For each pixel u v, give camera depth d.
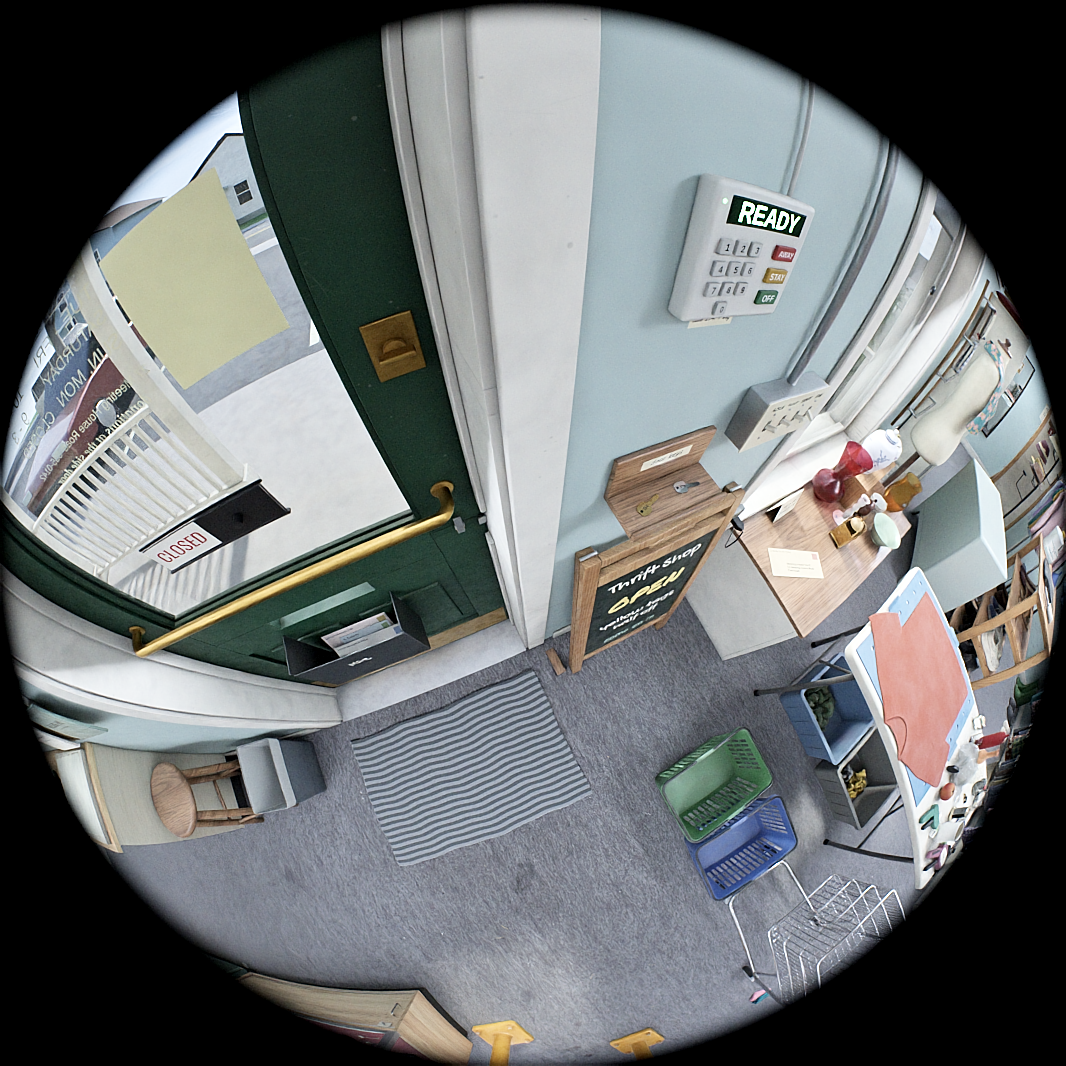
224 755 1.132
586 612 0.905
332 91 0.100
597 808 1.190
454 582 1.005
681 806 1.168
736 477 0.801
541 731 1.342
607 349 0.301
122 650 0.435
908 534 1.748
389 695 1.407
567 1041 0.502
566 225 0.174
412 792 1.212
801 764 1.195
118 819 0.369
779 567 1.049
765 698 1.362
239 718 0.763
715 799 1.171
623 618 1.132
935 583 1.295
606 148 0.140
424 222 0.226
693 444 0.515
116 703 0.367
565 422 0.348
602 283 0.236
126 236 0.093
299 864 0.997
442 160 0.136
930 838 0.388
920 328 0.737
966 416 0.754
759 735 1.286
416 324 0.342
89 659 0.329
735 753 1.259
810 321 0.366
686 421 0.472
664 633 1.530
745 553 1.106
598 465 0.475
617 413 0.393
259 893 0.865
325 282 0.256
